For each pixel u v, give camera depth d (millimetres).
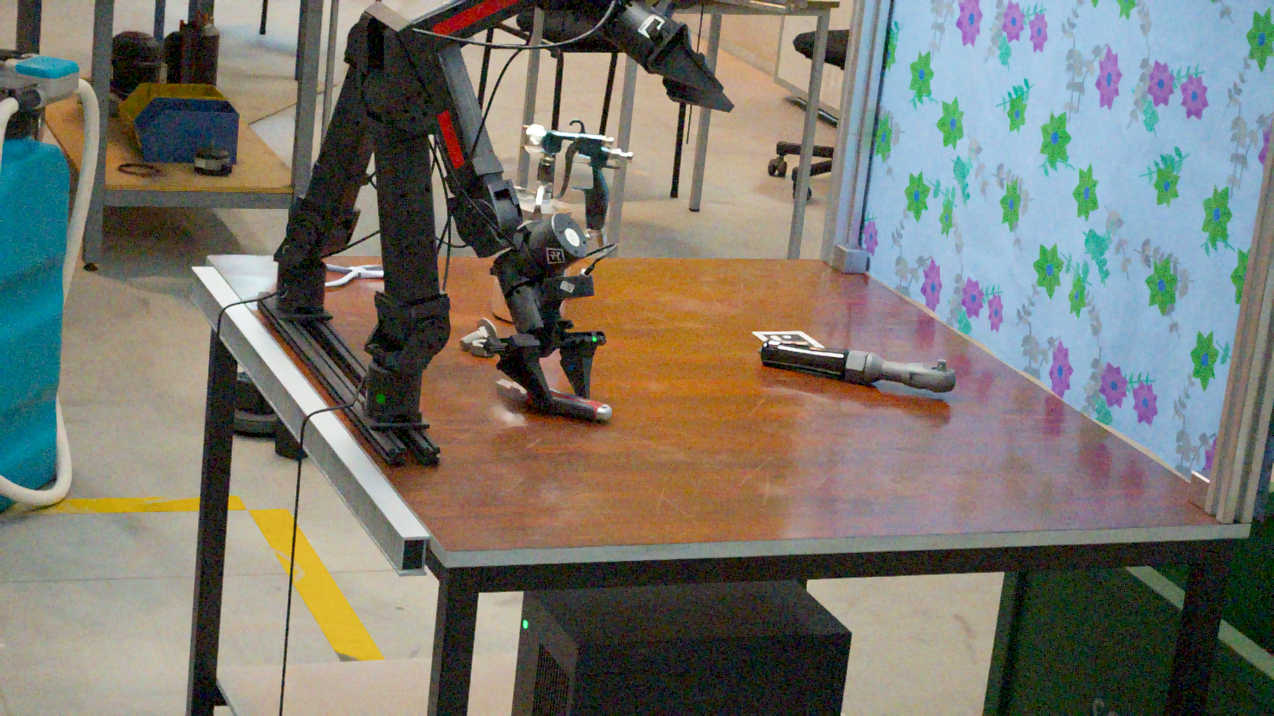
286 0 10500
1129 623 3581
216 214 7333
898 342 3743
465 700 2888
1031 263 3645
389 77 2964
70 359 6014
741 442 3256
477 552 2829
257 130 8337
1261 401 3128
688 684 3600
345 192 3417
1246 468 3156
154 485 5322
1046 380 3621
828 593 5156
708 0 7090
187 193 6717
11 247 4940
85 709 4331
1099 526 3105
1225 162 3237
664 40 3025
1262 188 3081
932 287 3921
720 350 3614
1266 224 3084
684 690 3600
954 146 3857
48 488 5245
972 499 3148
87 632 4618
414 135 3004
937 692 4761
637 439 3226
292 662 4590
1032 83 3651
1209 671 3230
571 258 3291
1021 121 3680
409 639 4735
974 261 3793
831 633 3656
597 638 3553
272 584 4906
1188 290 3316
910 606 5137
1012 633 3860
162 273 6737
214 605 3906
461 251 7238
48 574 4840
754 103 9557
